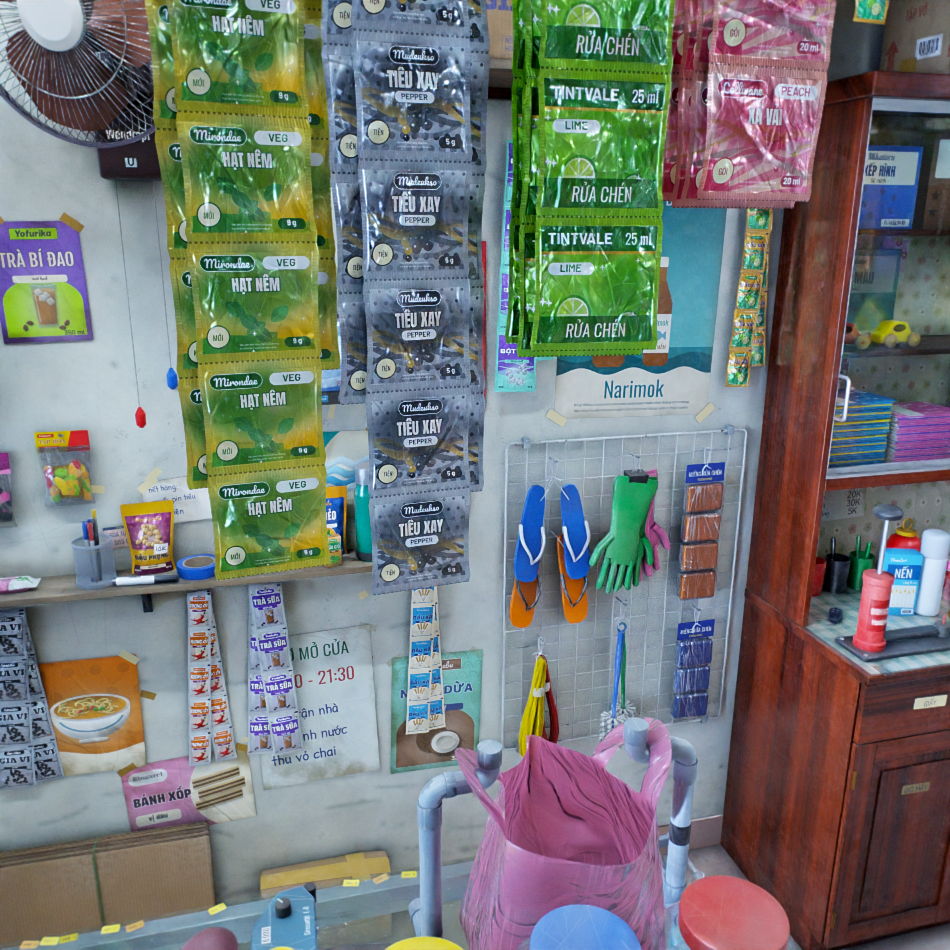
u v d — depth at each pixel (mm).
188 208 541
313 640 2104
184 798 2131
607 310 616
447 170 583
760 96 605
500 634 2240
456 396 629
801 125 621
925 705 2011
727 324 2166
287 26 537
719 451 2261
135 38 1355
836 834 2080
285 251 567
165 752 2087
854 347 2096
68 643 1954
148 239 1770
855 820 2055
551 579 2234
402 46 554
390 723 2227
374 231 576
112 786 2075
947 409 2240
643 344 630
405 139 568
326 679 2141
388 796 2285
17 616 1889
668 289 2096
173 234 549
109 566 1900
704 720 2472
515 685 2294
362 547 1983
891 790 2062
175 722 2072
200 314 562
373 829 2301
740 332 2146
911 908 2205
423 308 603
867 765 2015
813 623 2181
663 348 2136
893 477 2107
